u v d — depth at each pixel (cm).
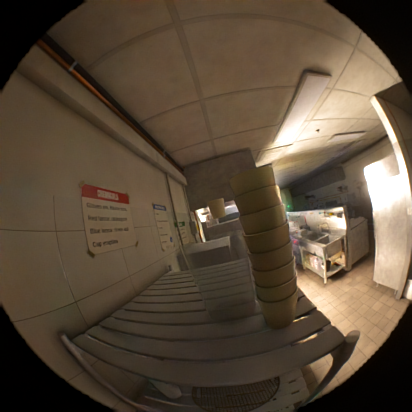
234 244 191.7
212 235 197.2
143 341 20.8
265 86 83.5
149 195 95.3
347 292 145.1
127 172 75.0
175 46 45.4
